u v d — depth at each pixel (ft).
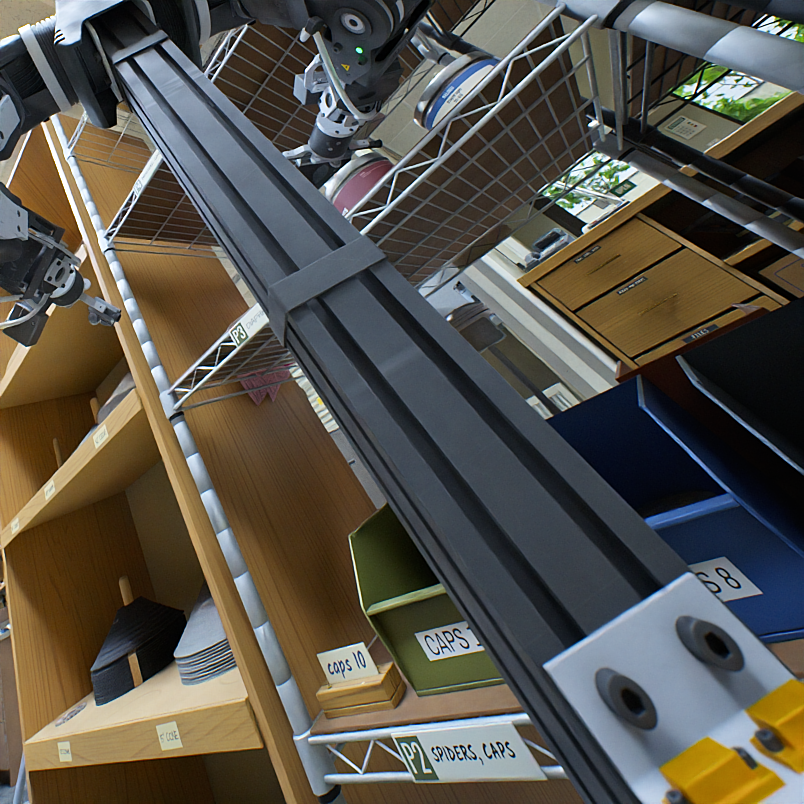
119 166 4.361
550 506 0.453
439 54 2.959
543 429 0.492
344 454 10.832
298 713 1.471
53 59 1.373
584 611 0.404
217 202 0.824
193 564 3.635
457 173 1.675
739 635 0.370
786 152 5.158
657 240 4.770
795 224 4.088
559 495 0.476
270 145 0.879
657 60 1.766
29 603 3.452
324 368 0.608
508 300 5.102
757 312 1.398
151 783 3.064
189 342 2.854
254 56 2.403
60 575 3.702
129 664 2.712
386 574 1.559
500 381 0.531
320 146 1.841
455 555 0.457
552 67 1.404
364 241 0.687
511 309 5.069
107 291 2.801
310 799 1.416
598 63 12.467
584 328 5.138
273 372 2.937
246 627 1.710
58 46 1.243
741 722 0.344
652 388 1.352
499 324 6.056
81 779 2.906
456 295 7.812
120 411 2.463
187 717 1.778
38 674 3.175
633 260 4.895
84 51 1.381
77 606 3.603
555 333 4.730
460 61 1.450
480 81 1.281
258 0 1.297
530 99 1.513
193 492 2.035
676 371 1.516
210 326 3.116
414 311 0.608
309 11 1.156
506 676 0.492
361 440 0.606
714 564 0.902
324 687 1.494
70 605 3.583
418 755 1.171
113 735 2.141
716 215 4.629
